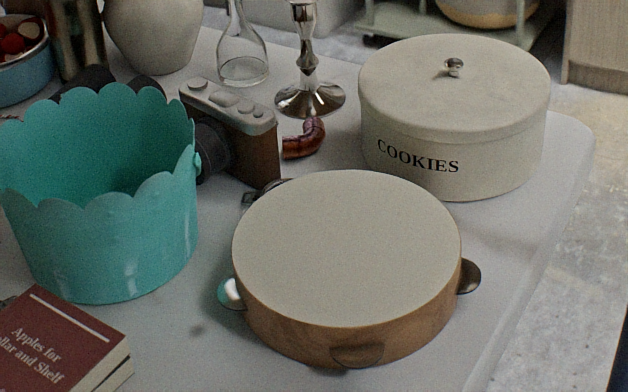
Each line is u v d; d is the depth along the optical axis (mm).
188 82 813
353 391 540
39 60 971
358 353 540
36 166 731
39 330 568
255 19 2829
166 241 641
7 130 697
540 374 1340
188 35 984
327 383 549
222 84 976
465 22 2418
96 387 539
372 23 2536
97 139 765
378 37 2655
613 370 626
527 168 731
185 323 616
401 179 690
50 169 746
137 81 891
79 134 757
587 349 1376
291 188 693
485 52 809
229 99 772
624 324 602
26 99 984
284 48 1051
